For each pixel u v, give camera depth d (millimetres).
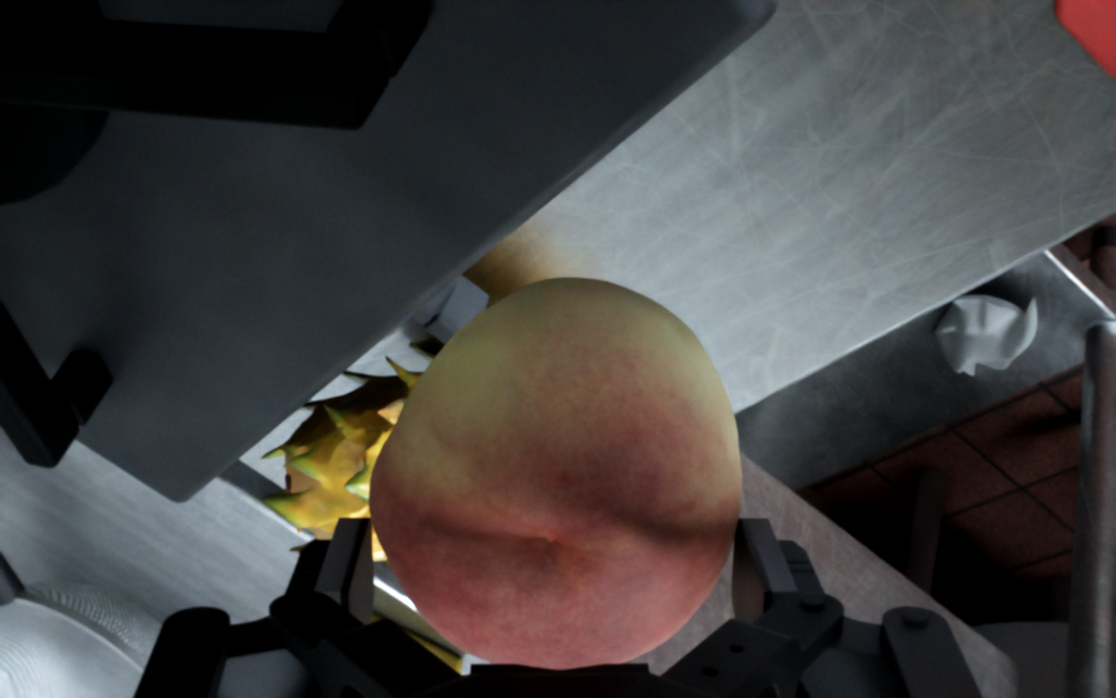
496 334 264
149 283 423
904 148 389
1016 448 1823
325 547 274
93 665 873
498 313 271
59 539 784
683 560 258
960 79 365
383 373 554
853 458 1689
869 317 445
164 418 485
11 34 306
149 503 711
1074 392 1709
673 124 408
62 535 778
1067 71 353
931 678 218
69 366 462
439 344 527
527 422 251
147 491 701
